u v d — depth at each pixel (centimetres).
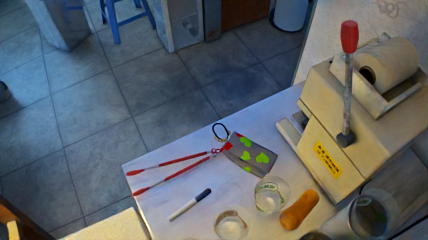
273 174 83.0
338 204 77.1
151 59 219.9
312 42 114.0
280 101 97.0
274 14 234.0
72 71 216.5
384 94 57.5
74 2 208.0
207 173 83.8
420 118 53.9
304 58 123.6
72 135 184.8
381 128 52.9
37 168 171.7
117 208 158.0
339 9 92.5
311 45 115.4
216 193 80.4
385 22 77.3
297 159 85.3
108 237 86.6
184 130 185.0
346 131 56.1
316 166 76.7
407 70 52.3
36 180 167.2
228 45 225.9
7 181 166.4
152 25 236.0
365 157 56.2
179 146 88.8
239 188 81.0
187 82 206.2
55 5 192.9
